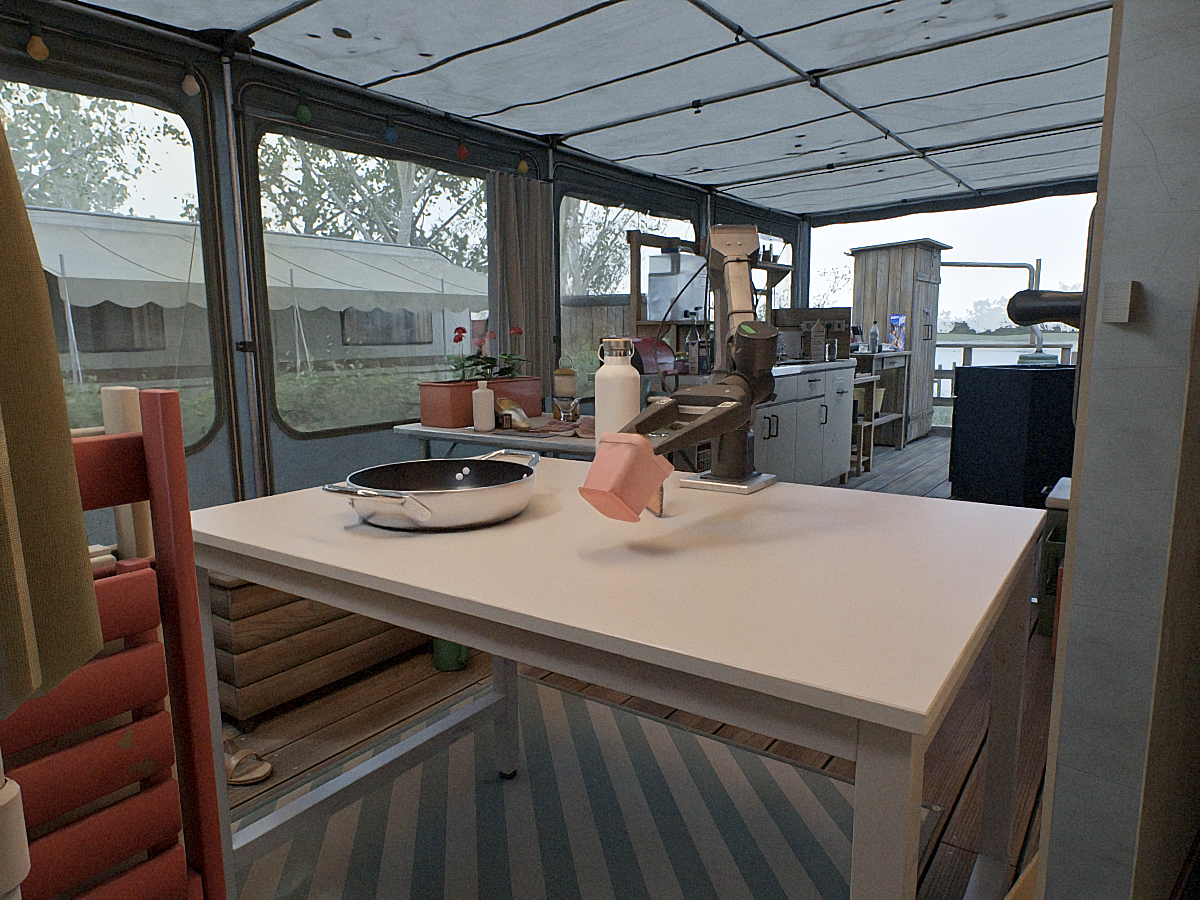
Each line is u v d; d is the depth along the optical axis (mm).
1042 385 4479
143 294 5233
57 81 2050
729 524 1125
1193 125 303
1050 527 2943
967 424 4892
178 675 696
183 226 7137
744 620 753
